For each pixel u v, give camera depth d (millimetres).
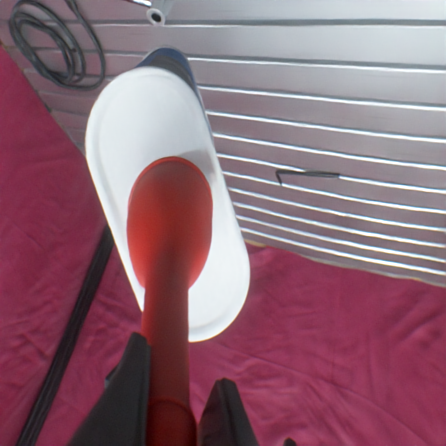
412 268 740
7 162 755
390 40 406
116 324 908
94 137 140
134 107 143
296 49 463
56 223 881
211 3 463
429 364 684
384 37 406
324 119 531
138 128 144
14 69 761
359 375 700
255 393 732
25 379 792
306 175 633
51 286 867
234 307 151
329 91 491
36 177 826
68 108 812
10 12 645
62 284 899
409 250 694
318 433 672
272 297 845
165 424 57
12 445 796
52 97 806
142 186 132
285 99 533
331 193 659
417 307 737
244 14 456
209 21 496
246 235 923
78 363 870
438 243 650
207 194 141
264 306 841
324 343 759
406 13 378
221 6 461
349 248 772
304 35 444
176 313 85
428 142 486
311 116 537
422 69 417
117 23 562
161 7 453
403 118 475
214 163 146
